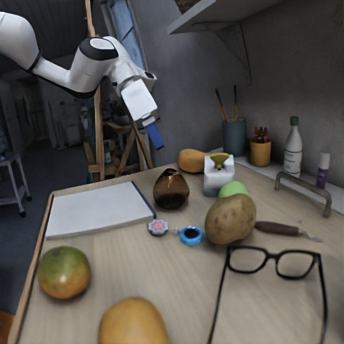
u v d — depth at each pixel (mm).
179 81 839
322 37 113
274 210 198
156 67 1067
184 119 867
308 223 120
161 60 977
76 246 341
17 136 4994
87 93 555
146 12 976
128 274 241
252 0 222
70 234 372
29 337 175
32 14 2338
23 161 4663
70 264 225
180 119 910
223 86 525
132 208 392
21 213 2018
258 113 378
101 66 477
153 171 561
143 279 223
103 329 134
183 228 275
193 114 772
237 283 140
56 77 556
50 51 4276
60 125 5192
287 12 185
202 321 125
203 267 195
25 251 1446
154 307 138
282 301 74
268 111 335
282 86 268
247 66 383
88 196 507
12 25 440
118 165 1347
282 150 293
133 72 458
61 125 5189
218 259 192
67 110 5113
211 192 334
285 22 202
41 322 196
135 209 384
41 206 2191
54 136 5254
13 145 4524
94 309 200
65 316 200
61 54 4754
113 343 114
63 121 5168
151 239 296
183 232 267
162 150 1234
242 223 179
